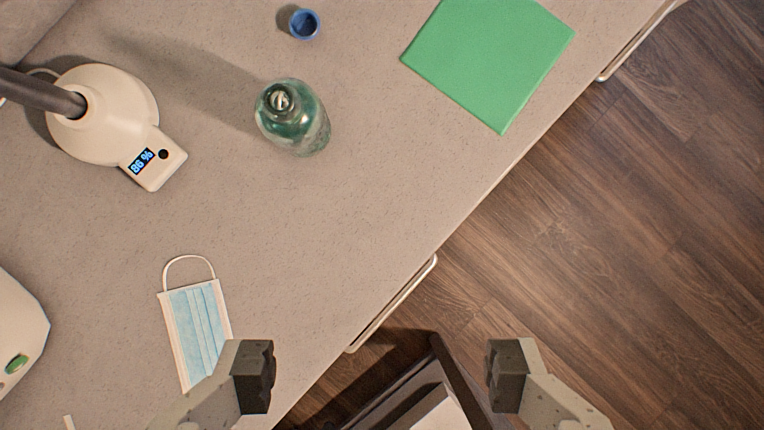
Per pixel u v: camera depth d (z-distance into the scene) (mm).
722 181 1514
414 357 1487
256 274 559
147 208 550
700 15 1490
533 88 567
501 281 1491
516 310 1497
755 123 1512
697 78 1497
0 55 507
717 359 1536
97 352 554
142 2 541
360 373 1480
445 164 565
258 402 147
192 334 557
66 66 540
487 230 1483
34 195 543
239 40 548
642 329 1520
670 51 1490
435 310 1484
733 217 1521
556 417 134
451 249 1479
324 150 558
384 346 1481
